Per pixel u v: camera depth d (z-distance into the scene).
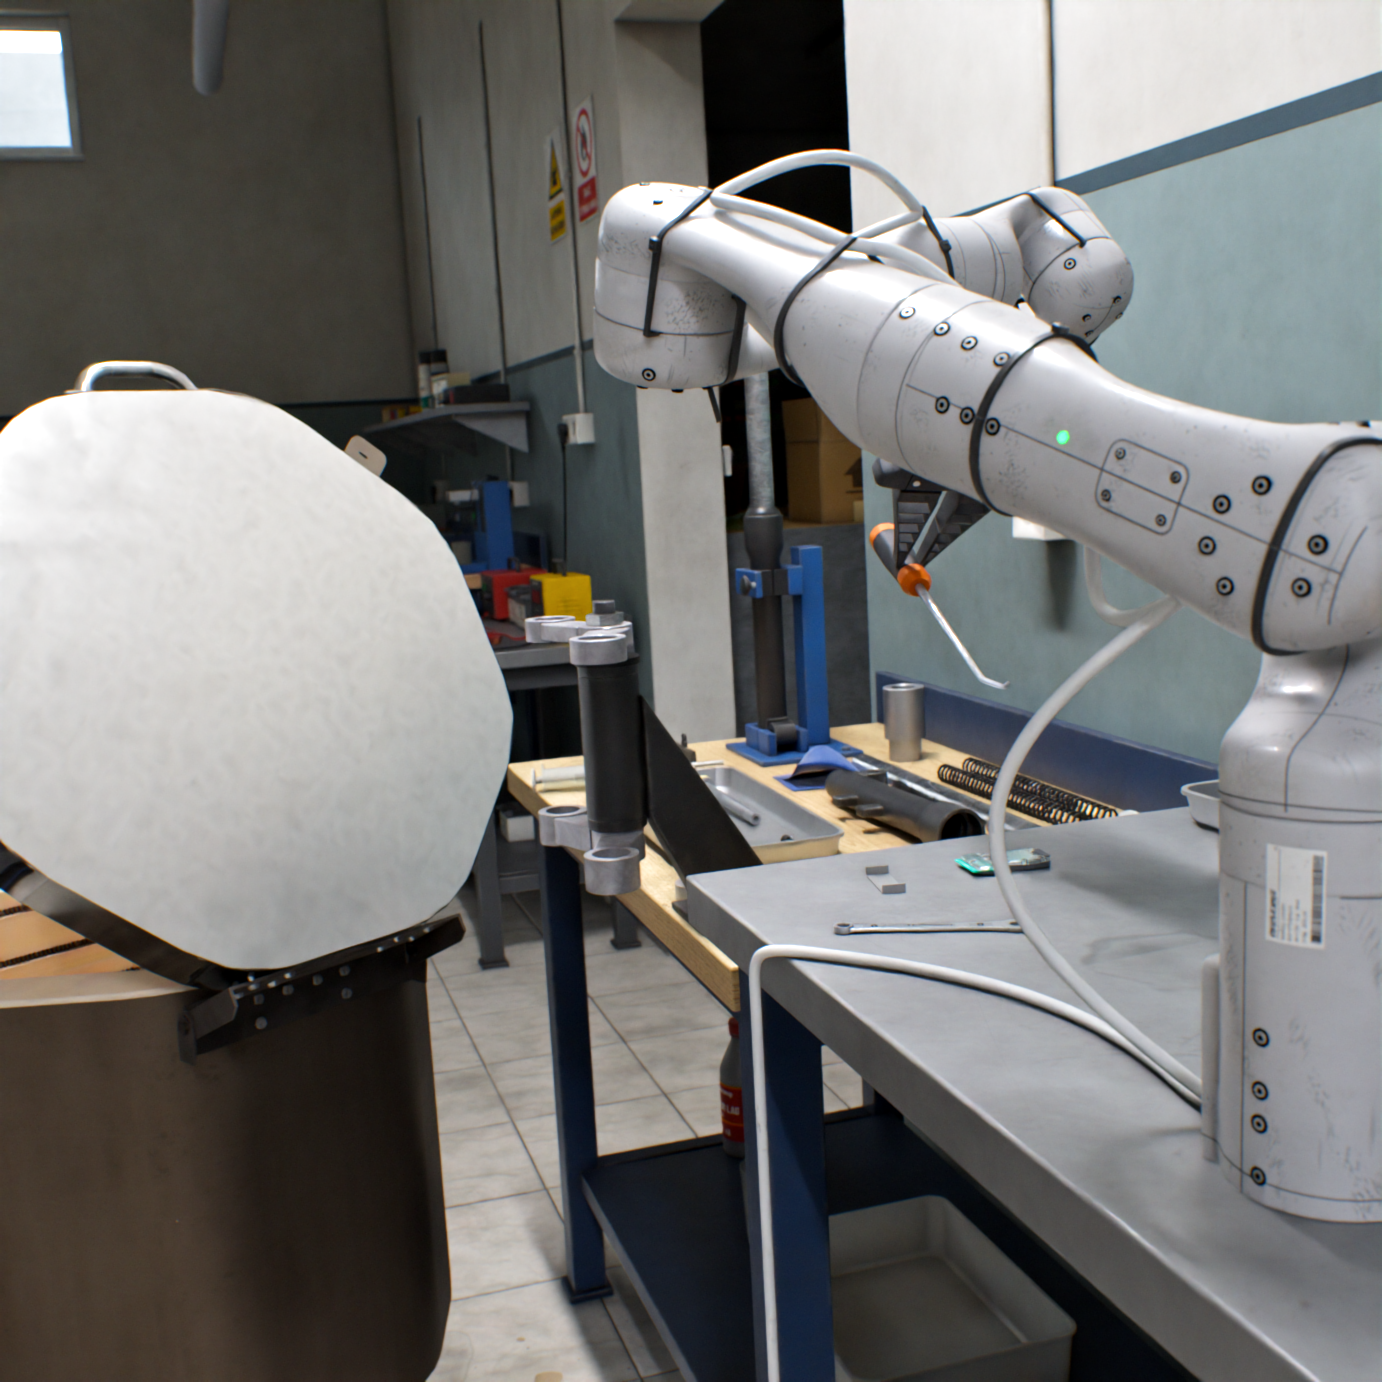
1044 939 0.771
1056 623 1.971
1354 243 1.409
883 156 2.312
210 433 1.612
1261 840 0.655
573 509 4.418
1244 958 0.671
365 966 1.614
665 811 1.429
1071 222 1.054
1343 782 0.631
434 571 1.736
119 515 1.504
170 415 1.588
